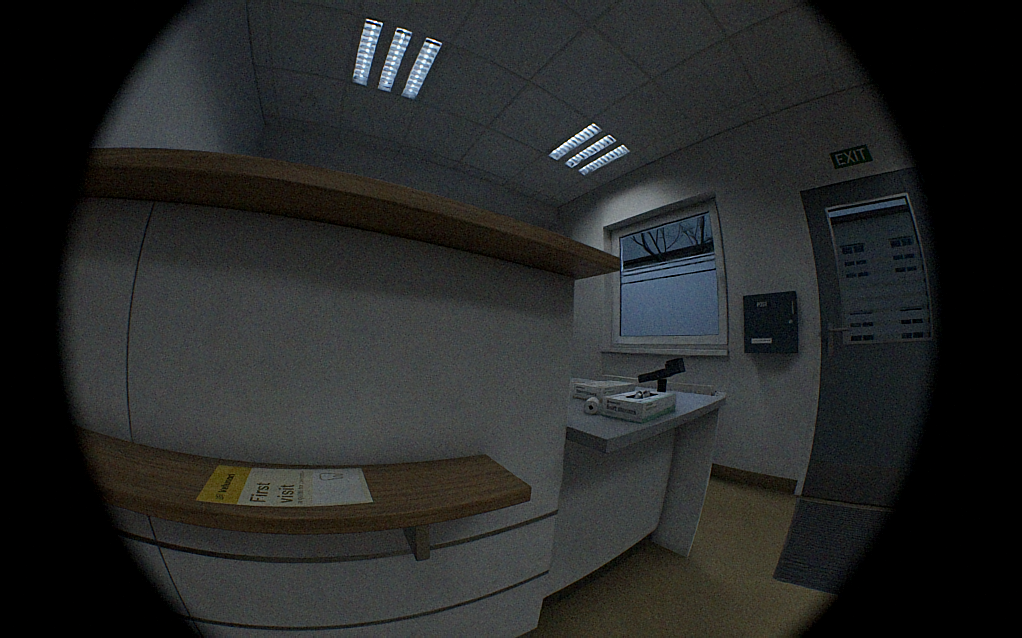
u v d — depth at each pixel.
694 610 0.518
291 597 0.265
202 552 0.204
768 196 1.404
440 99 1.793
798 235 1.235
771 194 1.383
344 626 0.294
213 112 0.960
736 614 0.429
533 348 0.548
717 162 1.736
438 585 0.403
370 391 0.390
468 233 0.405
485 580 0.454
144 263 0.215
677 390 1.863
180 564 0.172
